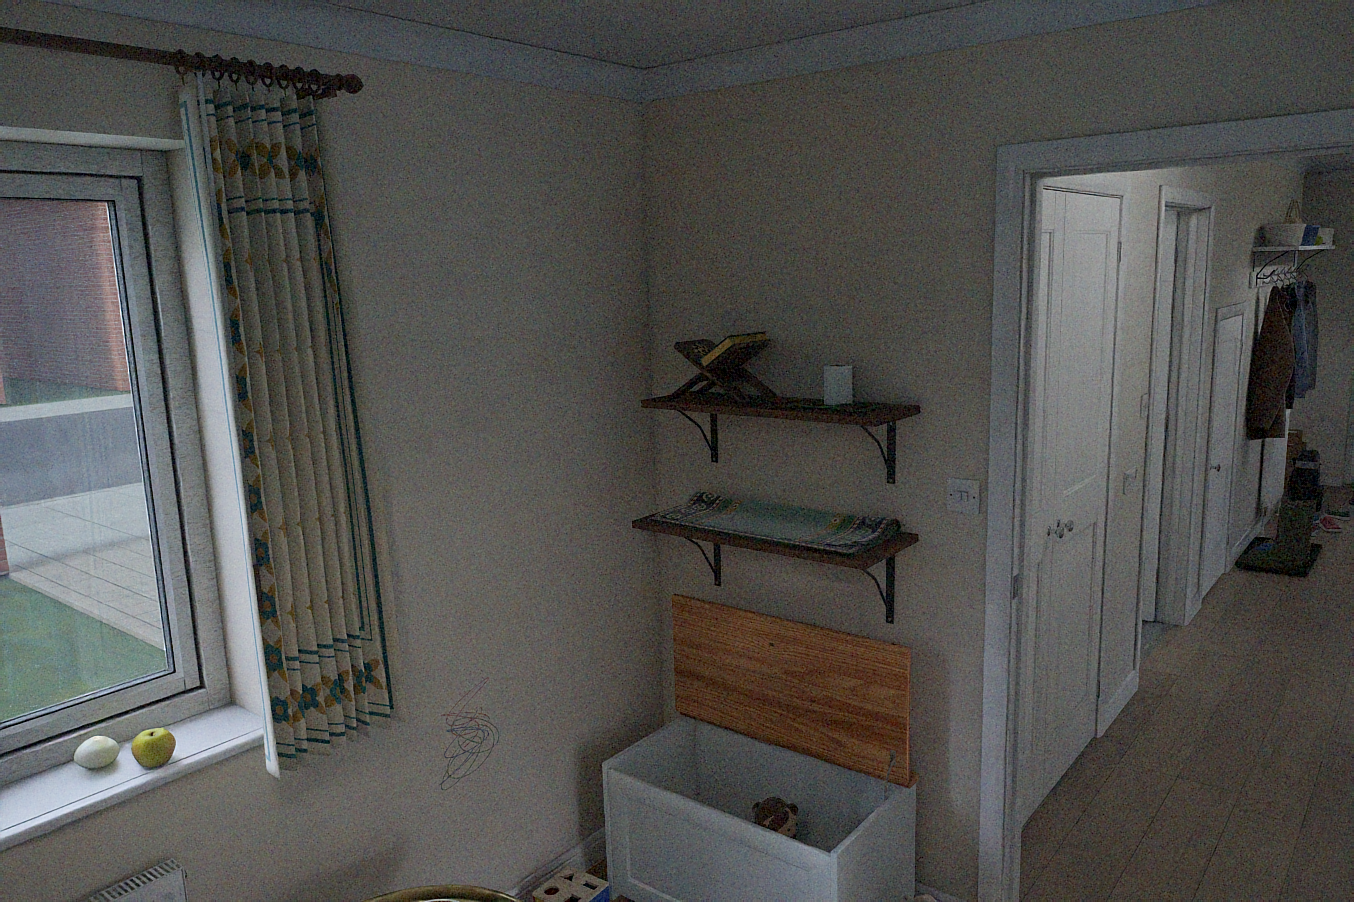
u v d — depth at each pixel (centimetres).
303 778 224.5
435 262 240.3
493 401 258.6
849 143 253.4
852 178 254.4
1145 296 376.3
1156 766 353.0
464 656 258.5
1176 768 351.2
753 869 252.2
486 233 251.9
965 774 261.3
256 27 200.1
